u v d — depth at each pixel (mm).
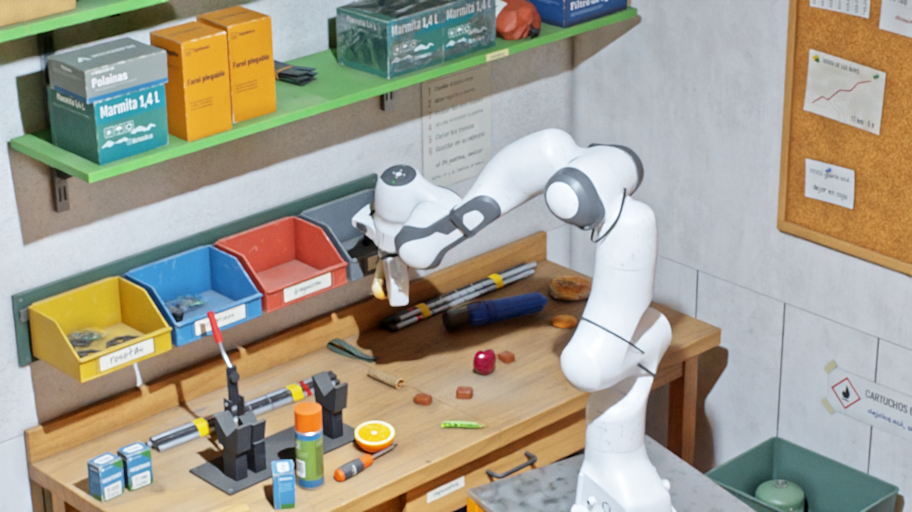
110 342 3965
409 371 4365
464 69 4550
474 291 4701
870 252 4277
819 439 4563
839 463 4482
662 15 4543
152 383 4175
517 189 3776
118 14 3572
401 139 4483
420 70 4103
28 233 3876
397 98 4438
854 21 4146
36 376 3986
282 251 4303
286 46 4180
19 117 3787
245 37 3786
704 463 4856
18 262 3879
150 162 3682
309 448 3870
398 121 4460
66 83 3613
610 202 3665
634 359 3773
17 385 3961
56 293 3946
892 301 4297
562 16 4342
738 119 4467
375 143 4432
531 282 4781
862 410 4443
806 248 4430
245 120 3843
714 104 4506
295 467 3991
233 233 4211
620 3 4454
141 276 4062
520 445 4216
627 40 4644
